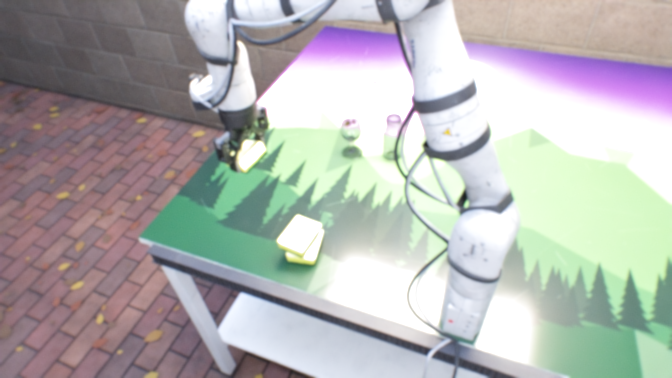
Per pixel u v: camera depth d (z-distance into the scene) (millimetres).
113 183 2622
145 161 2758
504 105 1473
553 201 1161
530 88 1534
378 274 1035
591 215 1120
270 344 1604
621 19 1618
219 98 803
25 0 2825
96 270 2176
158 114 3088
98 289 2096
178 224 1187
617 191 1172
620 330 903
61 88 3338
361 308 975
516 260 1039
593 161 1258
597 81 1538
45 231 2386
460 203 768
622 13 1604
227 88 769
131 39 2692
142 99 3045
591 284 982
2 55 3347
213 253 1110
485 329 923
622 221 1100
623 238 1064
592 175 1219
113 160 2777
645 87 1495
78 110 3211
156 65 2758
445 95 604
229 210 1211
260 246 1116
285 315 1683
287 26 2194
